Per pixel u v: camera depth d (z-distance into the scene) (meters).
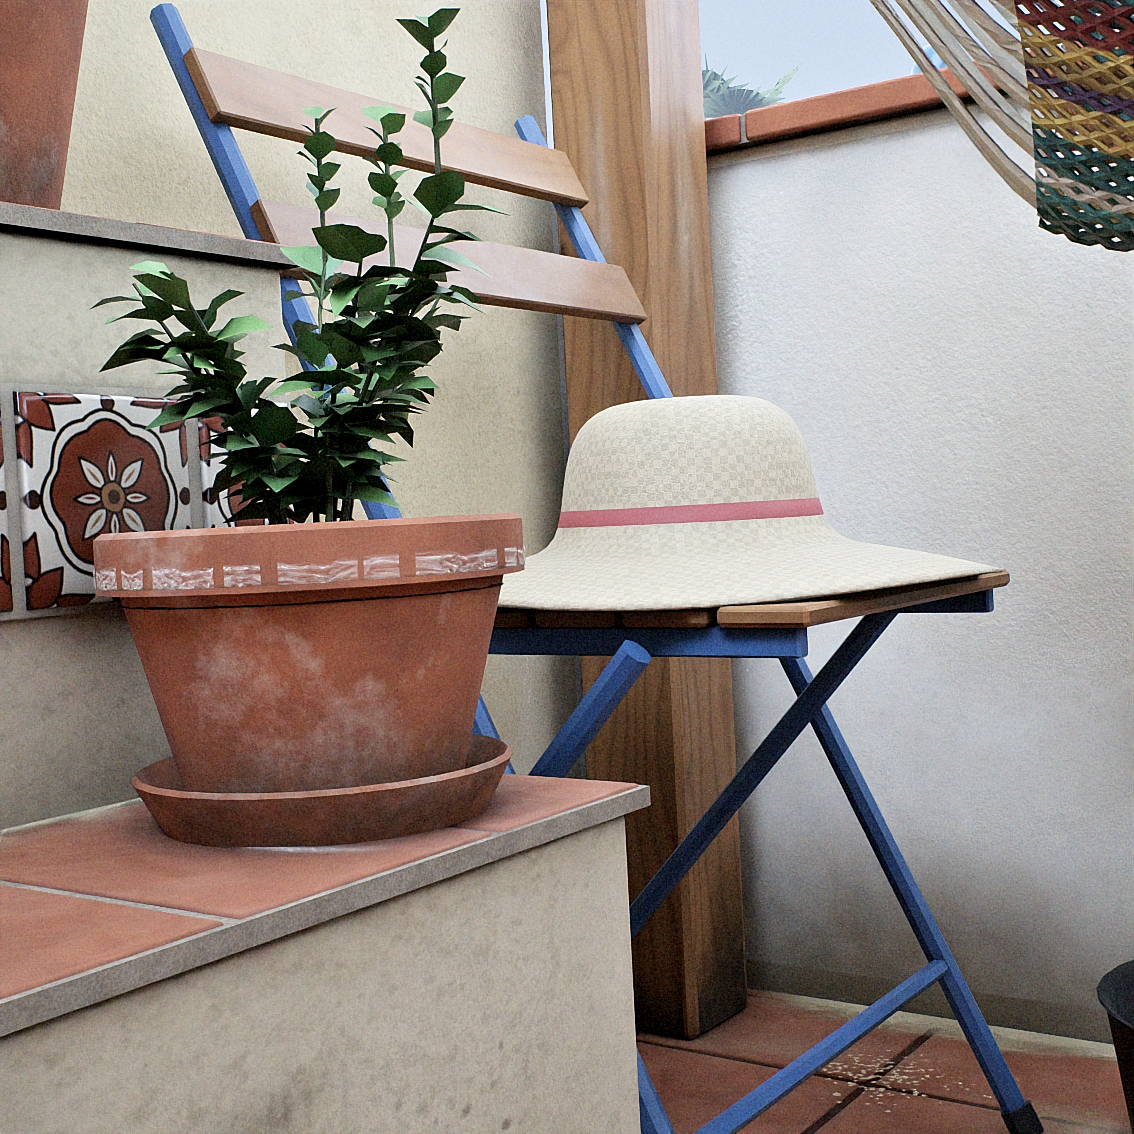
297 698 0.643
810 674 1.230
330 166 0.802
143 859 0.639
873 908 1.467
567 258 1.253
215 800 0.639
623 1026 0.750
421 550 0.639
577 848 0.721
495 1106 0.666
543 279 1.204
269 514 0.709
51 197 0.775
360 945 0.598
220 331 0.673
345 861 0.616
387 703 0.656
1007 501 1.368
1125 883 1.327
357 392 0.753
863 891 1.472
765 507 0.968
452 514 1.357
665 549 0.955
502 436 1.419
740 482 0.966
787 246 1.479
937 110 1.386
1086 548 1.330
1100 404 1.316
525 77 1.463
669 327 1.393
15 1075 0.471
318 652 0.638
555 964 0.705
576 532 1.014
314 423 0.666
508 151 1.269
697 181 1.442
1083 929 1.350
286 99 1.055
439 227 0.659
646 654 0.869
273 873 0.601
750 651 0.852
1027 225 1.344
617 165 1.392
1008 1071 1.153
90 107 1.047
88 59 1.046
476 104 1.399
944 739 1.415
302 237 0.988
